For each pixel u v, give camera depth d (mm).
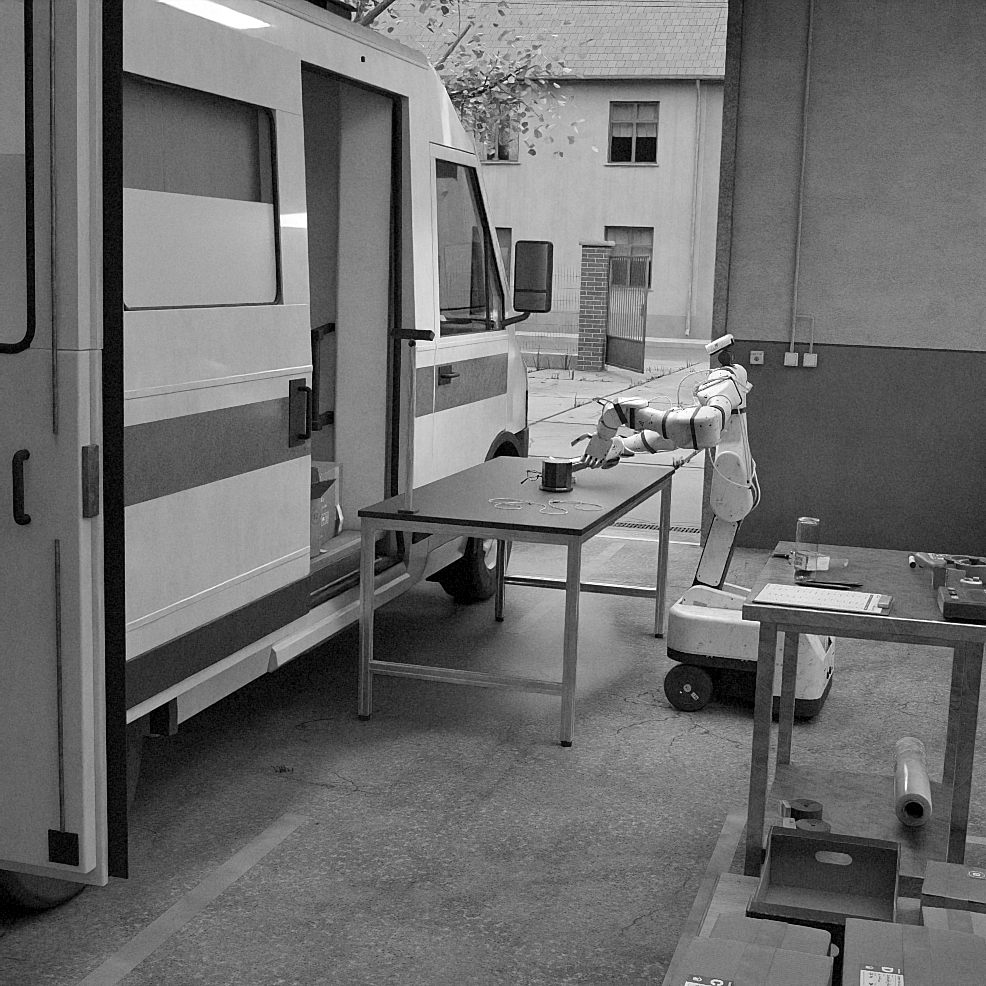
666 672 6117
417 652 6307
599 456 5381
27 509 2502
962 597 3468
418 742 5122
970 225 8336
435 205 6113
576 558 5016
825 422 8720
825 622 3480
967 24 8188
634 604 7342
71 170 2388
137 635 3762
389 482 6070
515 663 6183
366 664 5308
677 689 5577
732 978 2360
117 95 2412
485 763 4929
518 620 6934
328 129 5913
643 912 3817
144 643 3800
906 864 3658
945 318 8446
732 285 8759
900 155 8388
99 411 2486
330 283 6004
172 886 3879
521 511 5309
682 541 9094
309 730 5213
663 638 6682
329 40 5034
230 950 3530
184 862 4036
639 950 3601
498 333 7038
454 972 3459
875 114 8395
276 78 4411
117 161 2429
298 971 3437
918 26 8262
